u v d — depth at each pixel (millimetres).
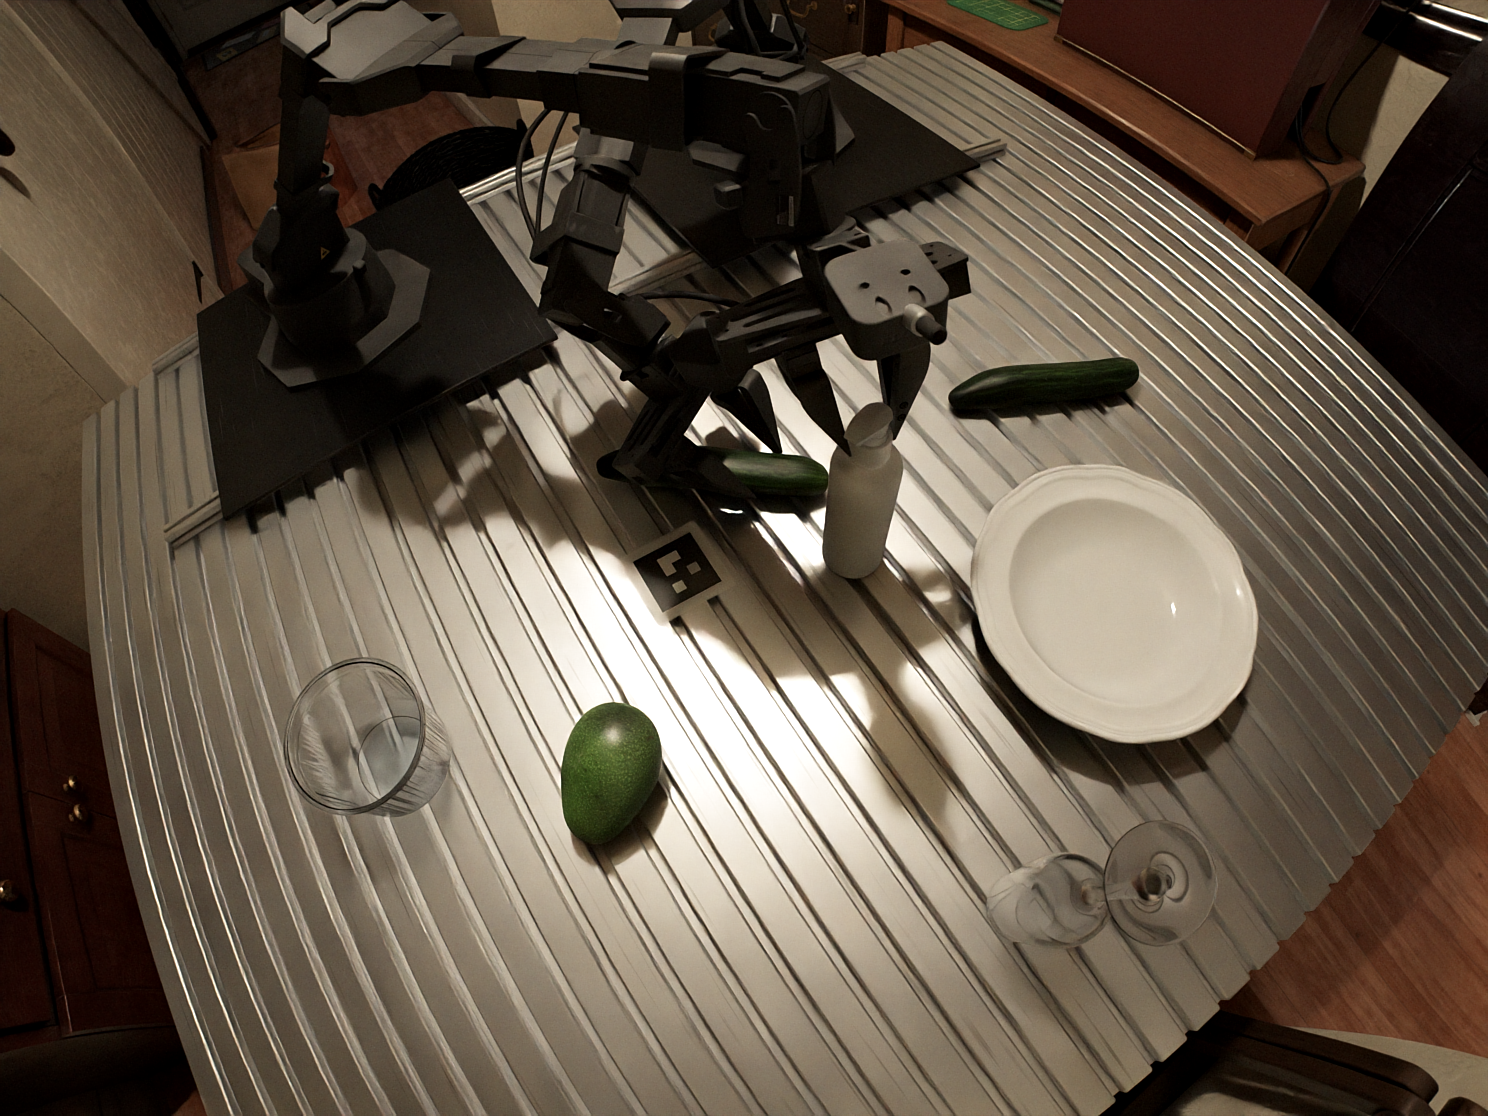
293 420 682
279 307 651
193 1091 1010
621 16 483
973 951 472
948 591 597
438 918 493
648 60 328
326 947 480
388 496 665
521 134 1813
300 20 356
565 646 588
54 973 720
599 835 485
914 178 811
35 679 985
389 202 1815
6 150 743
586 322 497
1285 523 615
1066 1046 435
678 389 533
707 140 353
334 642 597
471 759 548
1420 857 1120
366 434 667
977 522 625
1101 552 596
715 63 330
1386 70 871
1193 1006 437
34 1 1207
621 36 484
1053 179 853
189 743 556
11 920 698
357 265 656
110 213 1151
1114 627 565
